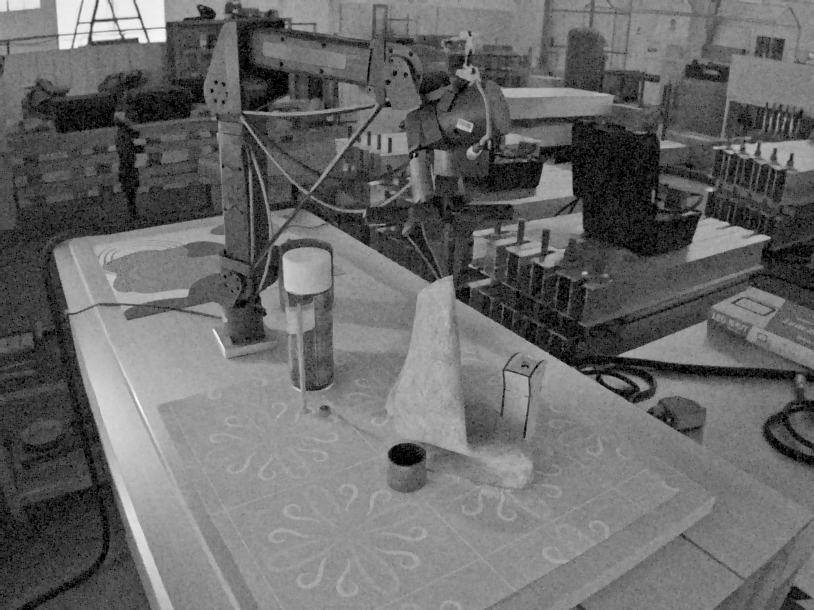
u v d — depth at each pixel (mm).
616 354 2932
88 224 4913
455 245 694
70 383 1566
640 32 14725
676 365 1676
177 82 5834
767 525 671
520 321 3115
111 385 901
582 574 583
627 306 2840
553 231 3266
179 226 1507
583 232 3285
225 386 869
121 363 912
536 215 3908
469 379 907
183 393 848
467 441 714
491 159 3843
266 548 602
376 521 644
